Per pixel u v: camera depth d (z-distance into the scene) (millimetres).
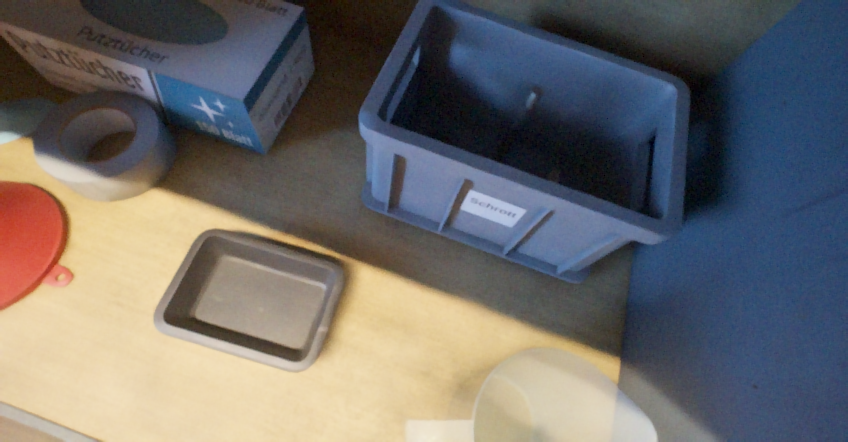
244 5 472
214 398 395
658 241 344
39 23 427
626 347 457
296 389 407
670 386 369
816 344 258
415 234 492
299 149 522
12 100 500
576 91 456
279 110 508
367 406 408
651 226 336
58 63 463
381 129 344
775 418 266
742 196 368
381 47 661
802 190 310
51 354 394
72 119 450
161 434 378
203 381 400
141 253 444
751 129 389
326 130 539
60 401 379
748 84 419
